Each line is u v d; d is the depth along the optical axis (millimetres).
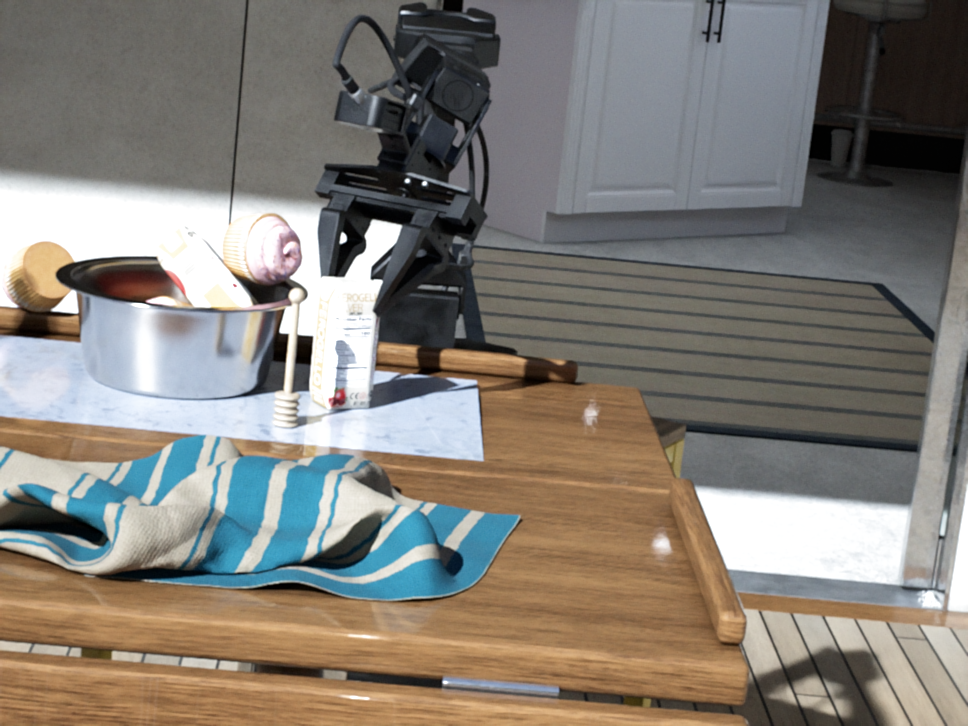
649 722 1331
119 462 1631
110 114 3565
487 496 1644
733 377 5302
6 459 1515
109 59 3545
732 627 1380
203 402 1821
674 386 5151
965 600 3788
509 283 6131
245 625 1341
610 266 6536
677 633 1398
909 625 3693
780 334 5843
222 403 1824
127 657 3199
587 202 6818
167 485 1550
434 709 1325
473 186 2336
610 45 6727
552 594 1446
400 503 1596
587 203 6819
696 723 1334
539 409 1929
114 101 3560
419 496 1626
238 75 3555
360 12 3537
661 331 5726
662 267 6608
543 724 1329
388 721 1326
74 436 1689
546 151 6786
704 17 6940
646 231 7090
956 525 3753
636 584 1483
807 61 7279
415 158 1854
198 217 3606
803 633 3600
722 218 7294
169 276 1957
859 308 6305
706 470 4494
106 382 1834
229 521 1429
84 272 1895
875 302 6418
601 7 6663
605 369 5245
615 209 6899
